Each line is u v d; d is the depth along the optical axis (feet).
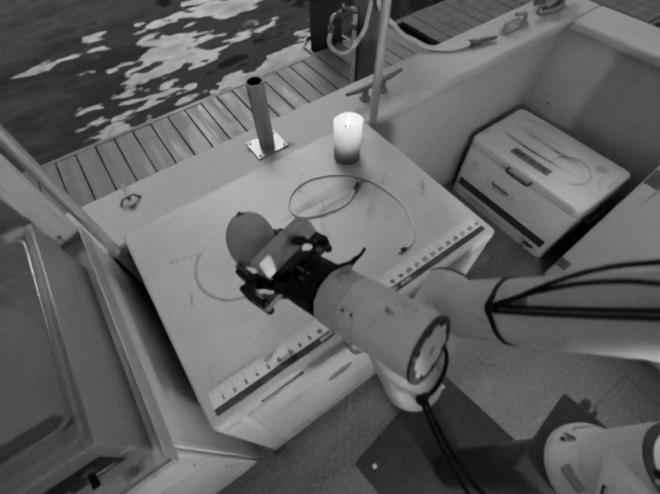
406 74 4.402
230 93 9.405
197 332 2.475
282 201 3.097
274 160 3.385
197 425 2.688
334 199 3.090
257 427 2.786
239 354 2.382
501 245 5.985
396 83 4.308
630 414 4.544
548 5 4.963
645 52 4.517
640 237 4.061
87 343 1.857
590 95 5.356
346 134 3.012
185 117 8.922
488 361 4.961
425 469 4.262
